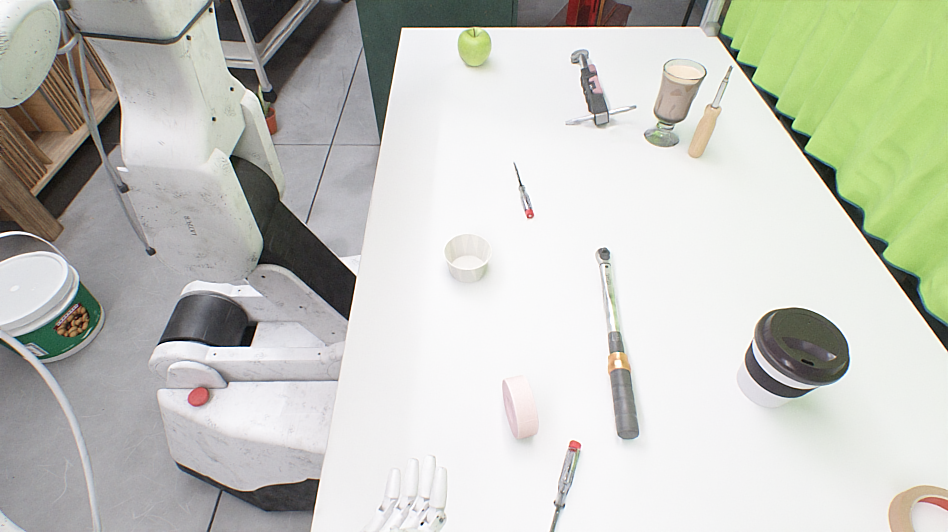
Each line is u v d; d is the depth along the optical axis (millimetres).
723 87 831
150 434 1350
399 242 793
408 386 629
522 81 1122
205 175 634
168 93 597
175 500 1240
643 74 1144
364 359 654
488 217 832
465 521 527
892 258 759
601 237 802
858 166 828
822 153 925
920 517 531
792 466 566
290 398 1020
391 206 848
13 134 1682
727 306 713
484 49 1114
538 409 610
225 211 682
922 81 714
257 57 2252
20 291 1396
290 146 2203
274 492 1116
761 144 969
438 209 844
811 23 962
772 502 541
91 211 1925
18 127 1712
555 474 559
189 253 749
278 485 1095
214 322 1055
